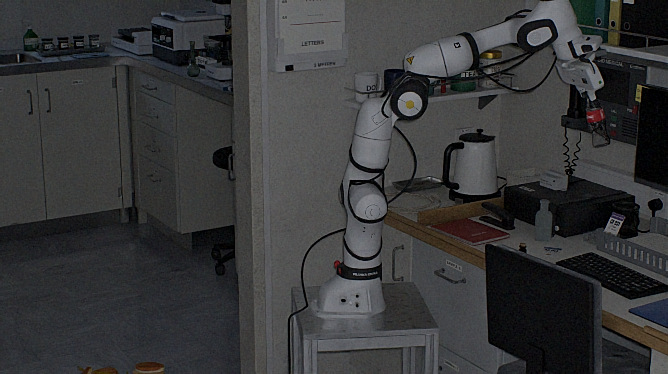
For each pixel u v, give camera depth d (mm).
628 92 3603
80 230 6098
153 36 5879
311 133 3936
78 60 5813
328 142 3979
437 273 3576
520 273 3039
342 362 4227
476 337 3511
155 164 5829
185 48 5699
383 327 3309
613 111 3672
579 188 3750
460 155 3927
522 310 3069
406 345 3306
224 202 5793
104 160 6023
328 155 3991
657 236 3511
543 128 4138
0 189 5775
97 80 5905
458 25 4150
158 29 5803
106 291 5219
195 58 5735
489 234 3563
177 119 5558
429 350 3317
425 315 3398
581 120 3774
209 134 5664
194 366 4432
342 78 3949
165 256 5688
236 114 3873
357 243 3354
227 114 5689
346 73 3953
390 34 4009
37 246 5842
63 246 5841
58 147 5880
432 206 3900
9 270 5494
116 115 6001
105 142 6003
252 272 3936
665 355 2832
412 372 3715
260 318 3986
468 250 3434
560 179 3723
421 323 3338
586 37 3259
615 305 3016
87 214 6111
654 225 3563
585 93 3345
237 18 3766
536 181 3835
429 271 3685
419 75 3205
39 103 5777
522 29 3221
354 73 3970
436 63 3231
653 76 3537
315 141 3951
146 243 5885
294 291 3592
